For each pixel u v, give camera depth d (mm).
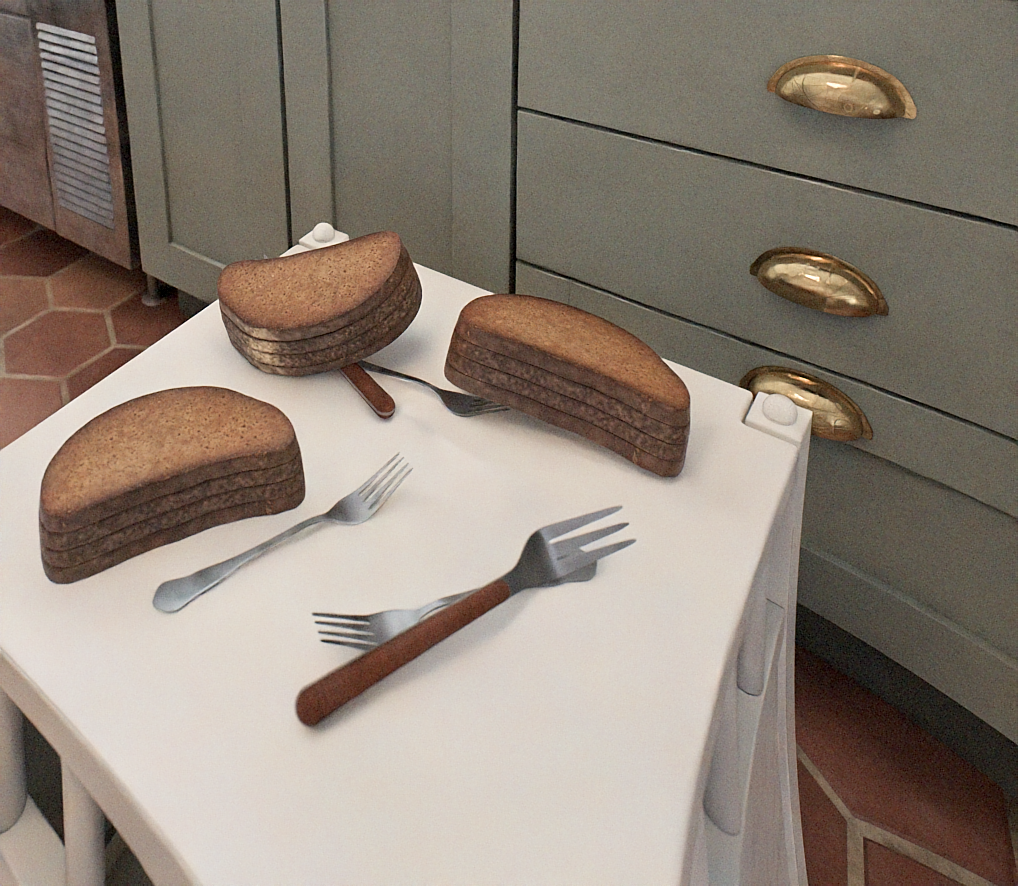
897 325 740
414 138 1019
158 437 560
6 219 1825
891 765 864
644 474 578
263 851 400
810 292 750
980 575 761
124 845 748
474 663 466
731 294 821
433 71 980
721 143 794
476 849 399
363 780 420
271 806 413
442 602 489
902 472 774
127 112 1344
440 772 422
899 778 857
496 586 480
